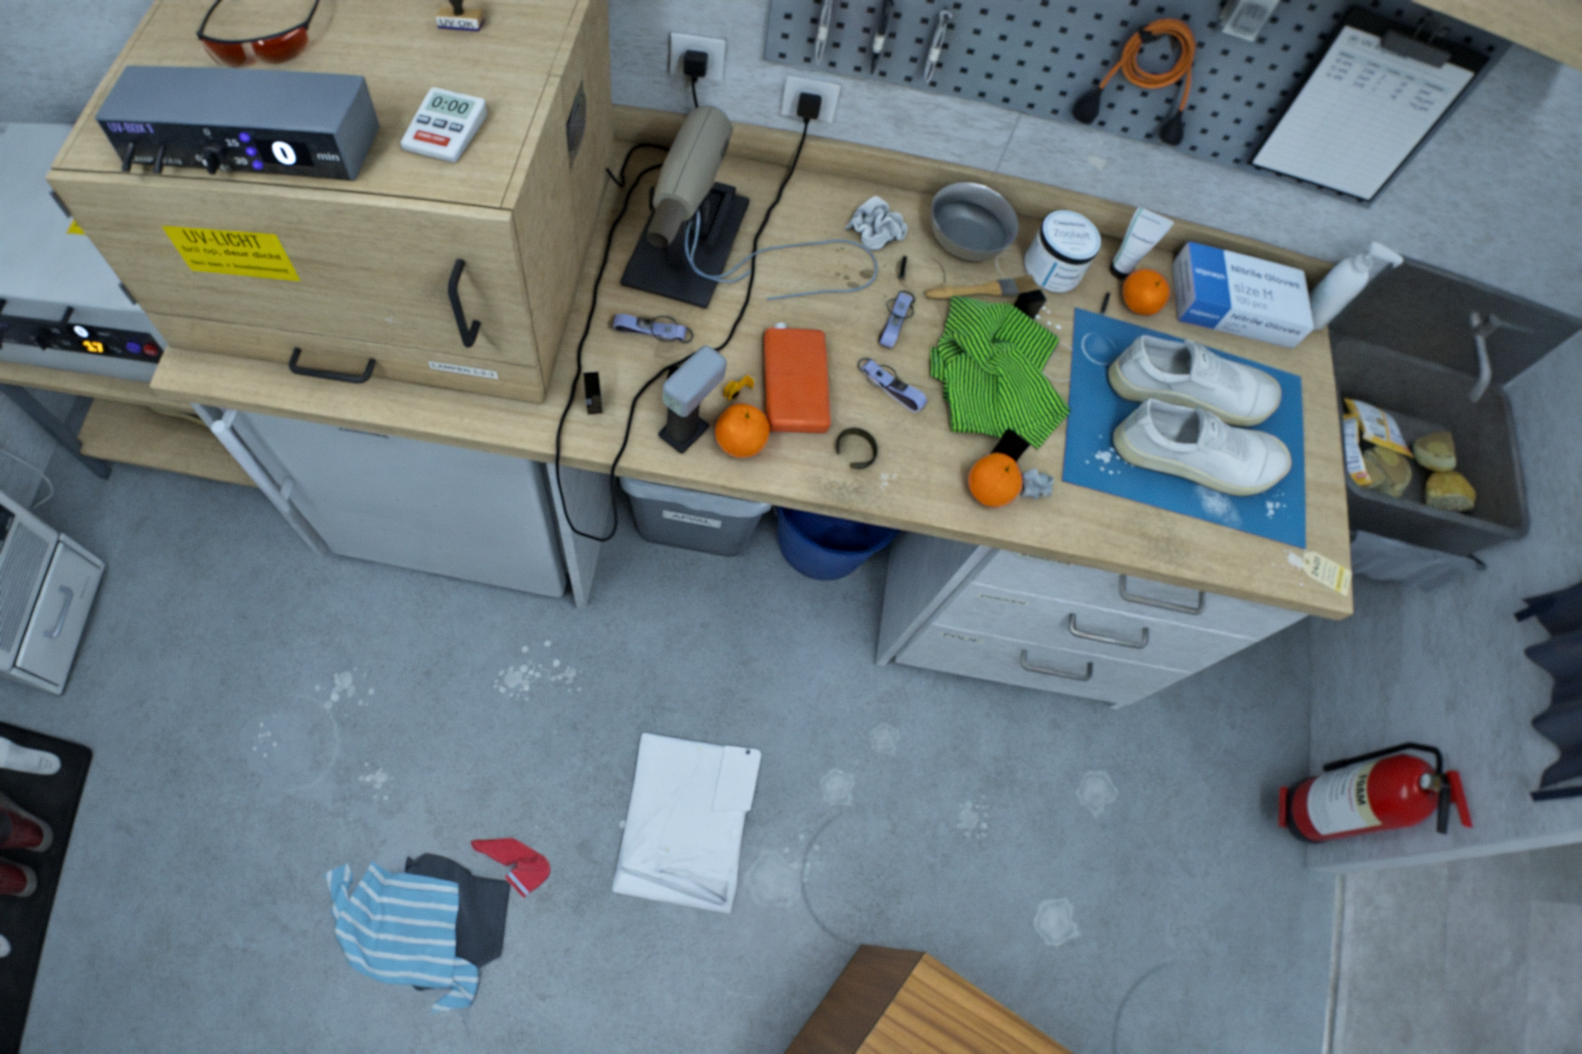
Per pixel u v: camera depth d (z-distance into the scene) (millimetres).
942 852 2063
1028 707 2168
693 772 2100
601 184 1518
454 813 2098
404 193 1052
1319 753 2074
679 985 1976
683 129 1358
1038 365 1454
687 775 2098
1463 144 1148
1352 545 1574
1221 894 2013
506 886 2040
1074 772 2116
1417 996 1908
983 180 1506
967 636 1844
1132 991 1948
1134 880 2031
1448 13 763
